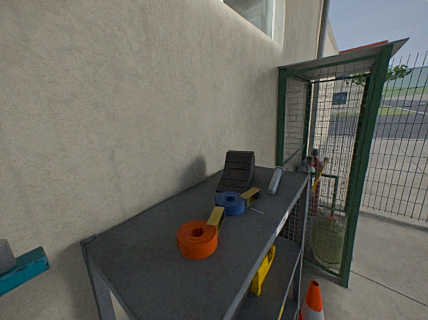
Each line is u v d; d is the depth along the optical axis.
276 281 0.731
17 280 0.283
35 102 0.374
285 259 0.830
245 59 1.027
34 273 0.296
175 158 0.692
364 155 1.256
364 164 1.268
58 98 0.400
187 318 0.281
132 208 0.572
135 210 0.581
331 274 1.680
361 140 1.254
